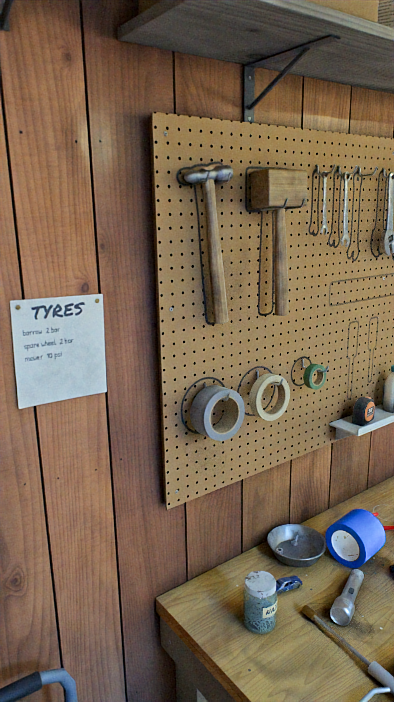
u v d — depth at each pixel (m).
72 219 0.901
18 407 0.911
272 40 0.898
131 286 0.996
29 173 0.844
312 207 1.207
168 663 1.264
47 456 0.963
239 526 1.318
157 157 0.945
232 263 1.099
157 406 1.090
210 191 0.992
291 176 1.066
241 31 0.850
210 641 1.067
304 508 1.466
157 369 1.071
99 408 1.008
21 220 0.851
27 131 0.829
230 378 1.161
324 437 1.411
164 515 1.162
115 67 0.893
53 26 0.821
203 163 1.006
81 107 0.872
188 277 1.039
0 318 0.863
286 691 0.953
